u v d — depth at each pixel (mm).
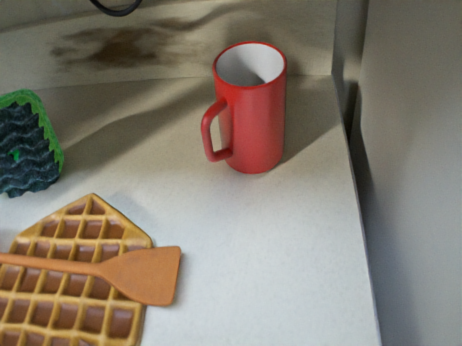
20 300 287
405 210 283
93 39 495
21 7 491
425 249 239
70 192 392
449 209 203
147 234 322
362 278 287
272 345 261
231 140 358
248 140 347
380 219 355
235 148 361
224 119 349
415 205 261
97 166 415
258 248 320
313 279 293
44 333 264
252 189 366
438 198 220
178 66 510
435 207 224
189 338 272
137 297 273
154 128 450
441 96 214
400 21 286
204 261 317
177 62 506
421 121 249
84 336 261
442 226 212
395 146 310
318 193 353
